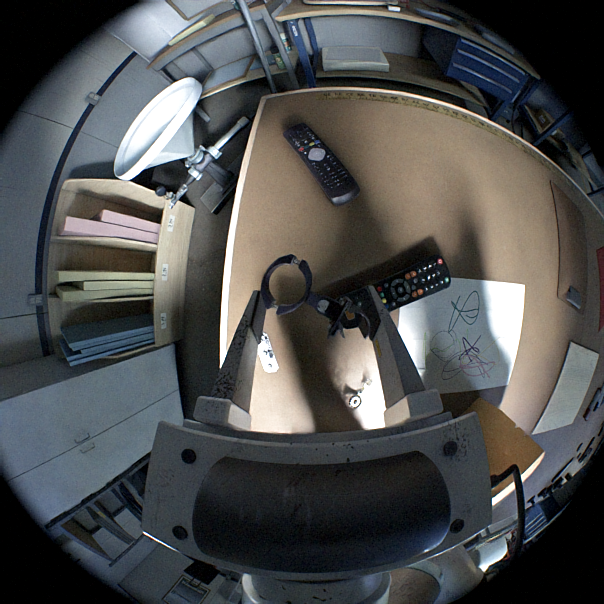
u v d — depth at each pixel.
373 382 0.288
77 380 0.540
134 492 0.680
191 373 1.434
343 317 0.274
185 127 0.484
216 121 1.186
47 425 0.270
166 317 1.205
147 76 0.512
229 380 0.084
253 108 1.082
